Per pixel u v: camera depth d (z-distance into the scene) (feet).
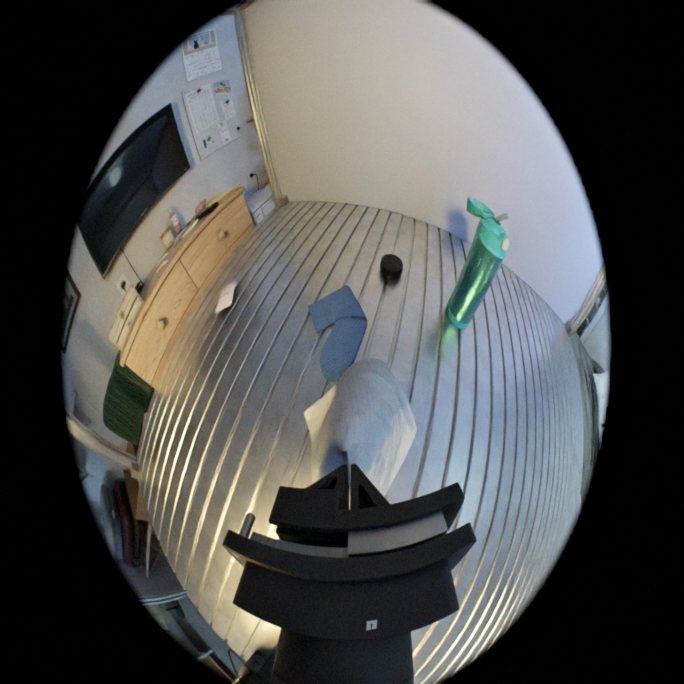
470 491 0.633
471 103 0.482
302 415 0.992
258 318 1.378
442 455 0.775
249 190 3.388
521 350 0.921
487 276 0.714
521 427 0.664
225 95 1.368
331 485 0.286
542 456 0.470
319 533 0.179
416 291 1.301
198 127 1.343
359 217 1.925
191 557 0.509
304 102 1.211
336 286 1.415
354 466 0.339
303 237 1.849
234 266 1.863
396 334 1.197
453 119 0.749
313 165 1.897
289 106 1.273
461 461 0.729
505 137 0.450
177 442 0.940
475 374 0.959
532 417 0.648
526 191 0.612
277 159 1.956
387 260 1.376
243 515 0.733
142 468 0.770
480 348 1.005
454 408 0.908
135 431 1.328
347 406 0.531
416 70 0.546
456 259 1.453
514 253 1.182
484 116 0.482
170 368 1.303
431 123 0.925
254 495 0.805
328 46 0.567
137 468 0.735
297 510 0.184
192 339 1.420
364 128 1.304
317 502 0.193
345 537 0.168
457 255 1.482
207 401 1.091
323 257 1.621
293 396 1.055
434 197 1.511
